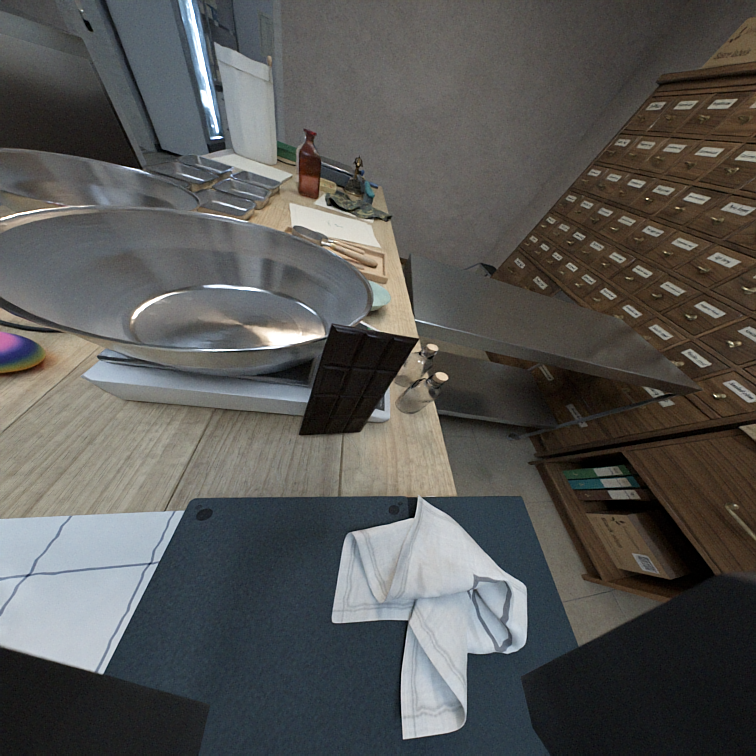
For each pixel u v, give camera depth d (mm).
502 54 1501
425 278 679
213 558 157
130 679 120
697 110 983
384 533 183
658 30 1444
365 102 1662
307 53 1469
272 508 184
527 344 589
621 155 1237
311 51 1463
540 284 1581
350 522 191
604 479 1084
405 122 1759
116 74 2355
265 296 295
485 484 1189
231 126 872
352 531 188
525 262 1741
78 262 186
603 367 648
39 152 352
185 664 128
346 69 1530
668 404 917
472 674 168
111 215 195
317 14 1352
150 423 226
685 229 955
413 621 154
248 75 758
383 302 462
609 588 1029
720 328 828
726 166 880
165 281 244
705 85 969
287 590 156
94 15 2068
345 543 180
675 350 924
